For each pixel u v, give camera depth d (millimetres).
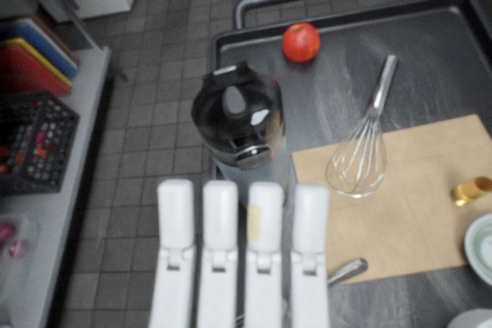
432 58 495
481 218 357
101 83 1462
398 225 392
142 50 1844
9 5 1777
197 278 1213
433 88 471
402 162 426
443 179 406
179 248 125
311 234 119
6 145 1372
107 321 1205
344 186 427
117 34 1953
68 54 1429
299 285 118
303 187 117
